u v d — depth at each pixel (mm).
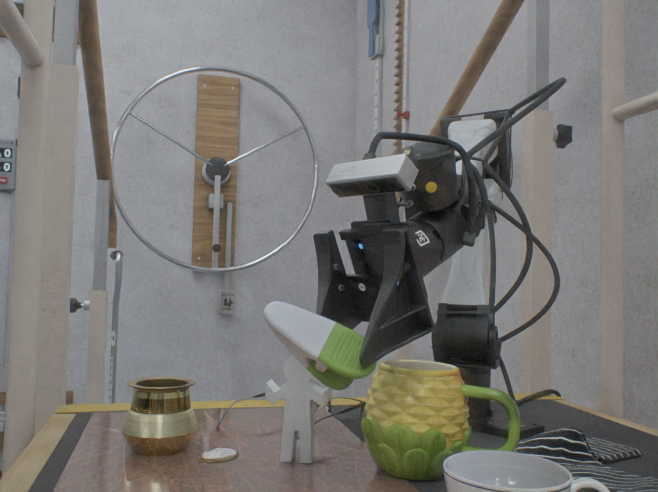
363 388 2662
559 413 928
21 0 2487
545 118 1185
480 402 838
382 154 2528
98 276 1632
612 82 985
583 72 1305
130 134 2692
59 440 731
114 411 871
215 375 2739
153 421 658
